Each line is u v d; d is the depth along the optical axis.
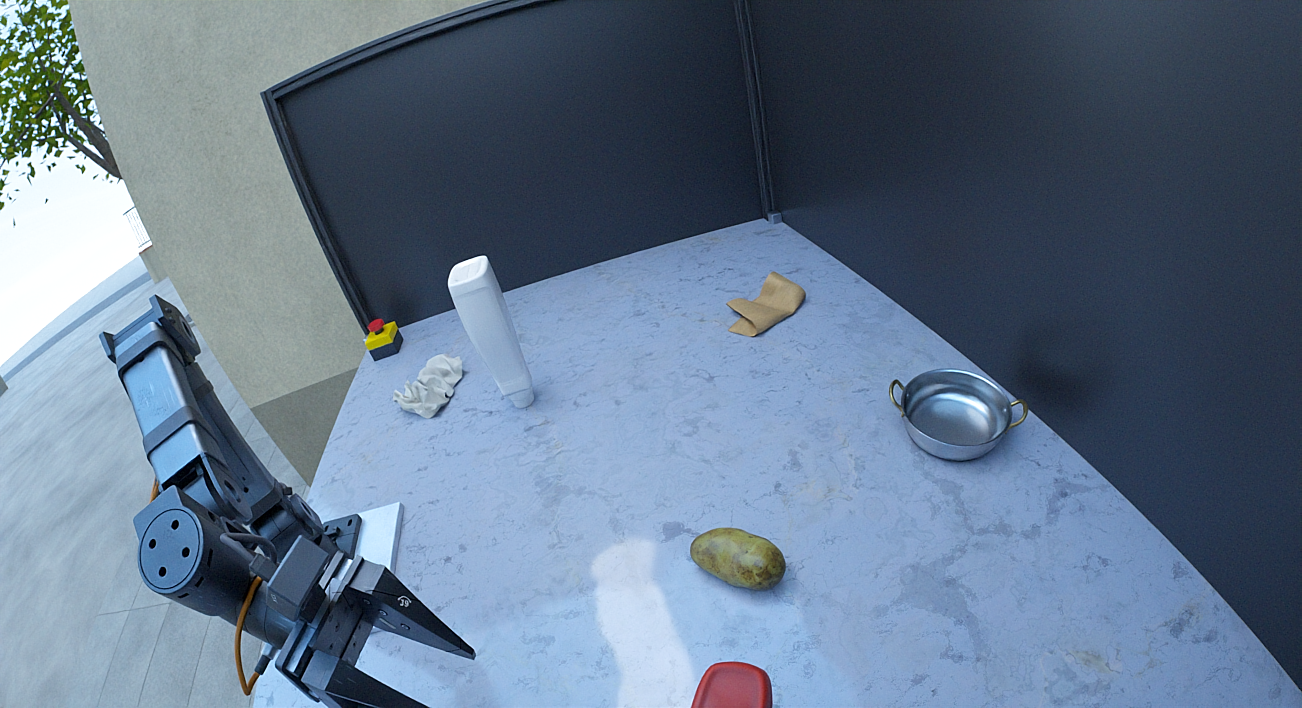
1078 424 0.518
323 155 0.917
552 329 1.022
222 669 1.201
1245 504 0.286
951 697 0.351
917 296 0.809
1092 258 0.440
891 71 0.661
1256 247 0.246
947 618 0.416
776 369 0.789
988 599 0.418
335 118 0.887
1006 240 0.567
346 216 1.004
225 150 1.195
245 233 1.356
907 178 0.728
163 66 0.956
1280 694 0.195
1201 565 0.340
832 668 0.405
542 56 0.964
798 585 0.487
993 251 0.598
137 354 0.303
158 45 0.912
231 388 3.116
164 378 0.315
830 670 0.404
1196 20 0.224
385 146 0.958
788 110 1.027
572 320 1.038
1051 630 0.368
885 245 0.856
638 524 0.591
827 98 0.862
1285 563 0.233
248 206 1.318
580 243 1.217
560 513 0.624
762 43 1.015
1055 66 0.394
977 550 0.467
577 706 0.411
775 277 0.941
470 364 0.969
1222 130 0.245
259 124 1.206
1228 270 0.280
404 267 1.112
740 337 0.879
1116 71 0.327
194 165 1.168
